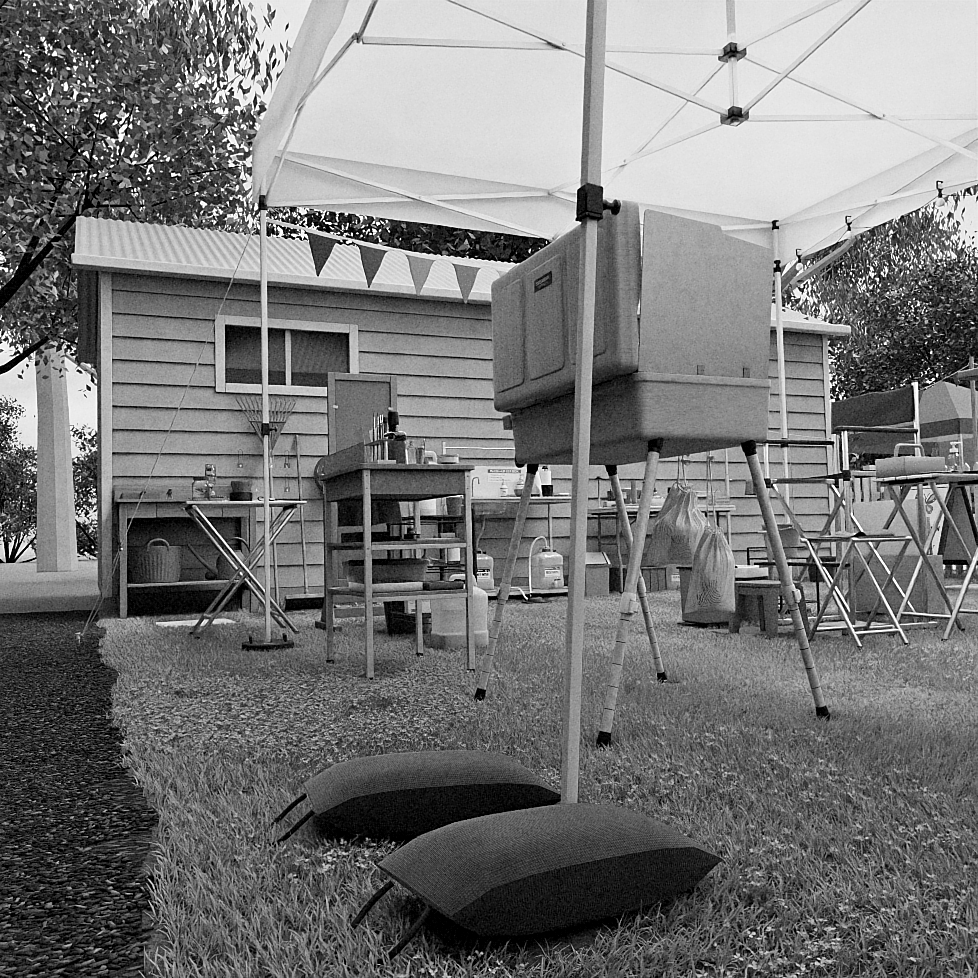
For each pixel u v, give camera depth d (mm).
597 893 1089
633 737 2044
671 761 1930
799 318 9380
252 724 2347
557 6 3924
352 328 7201
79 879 1311
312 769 1866
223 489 6723
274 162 4338
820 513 8989
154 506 6135
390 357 7327
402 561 3489
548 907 1055
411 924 1110
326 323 7120
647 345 2134
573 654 1421
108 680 3298
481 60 4079
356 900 1181
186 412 6683
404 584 3198
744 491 8641
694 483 8427
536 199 4891
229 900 1181
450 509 4274
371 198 4480
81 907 1206
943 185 4393
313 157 4416
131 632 5084
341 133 4318
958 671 3057
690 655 3463
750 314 2244
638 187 5027
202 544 6667
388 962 1003
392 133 4370
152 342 6616
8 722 2526
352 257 8429
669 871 1147
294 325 7019
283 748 2013
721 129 4724
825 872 1236
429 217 4634
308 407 7035
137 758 2076
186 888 1276
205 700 2639
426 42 2987
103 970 1023
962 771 1730
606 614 5523
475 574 4235
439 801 1440
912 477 3855
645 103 4474
